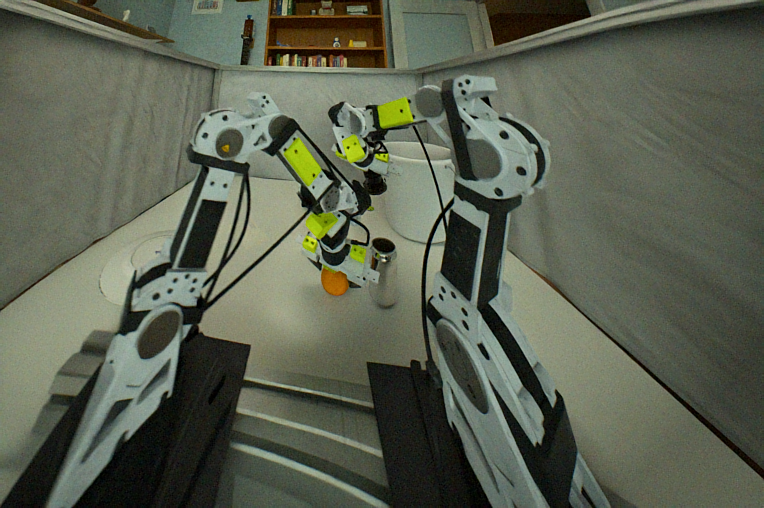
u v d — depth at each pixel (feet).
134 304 0.614
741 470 0.856
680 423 0.892
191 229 0.758
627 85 0.983
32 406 0.795
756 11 0.743
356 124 1.324
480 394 0.500
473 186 0.653
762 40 0.738
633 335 1.008
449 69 2.896
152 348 0.580
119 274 1.295
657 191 0.892
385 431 0.660
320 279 1.464
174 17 6.516
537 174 0.534
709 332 0.862
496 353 0.510
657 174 0.891
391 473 0.610
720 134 0.785
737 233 0.787
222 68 4.057
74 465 0.491
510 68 1.861
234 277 1.446
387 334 1.030
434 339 0.640
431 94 0.851
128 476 0.528
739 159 0.767
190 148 0.915
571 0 7.528
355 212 1.184
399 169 1.554
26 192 1.186
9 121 1.123
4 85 1.107
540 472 0.442
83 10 3.380
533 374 0.508
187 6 6.569
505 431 0.470
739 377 0.847
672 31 0.858
